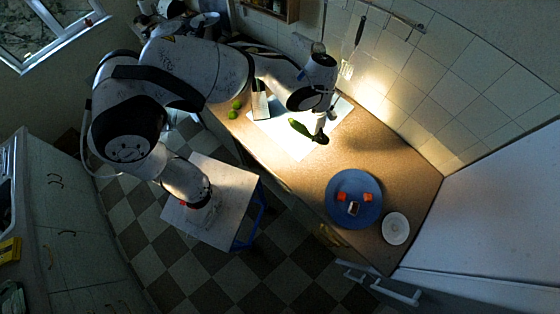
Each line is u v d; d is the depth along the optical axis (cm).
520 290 20.3
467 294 29.4
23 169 83.9
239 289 133.7
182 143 194.6
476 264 32.8
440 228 57.4
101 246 117.4
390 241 67.2
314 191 79.7
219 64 27.6
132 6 155.1
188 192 48.5
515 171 38.4
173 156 53.5
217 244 75.7
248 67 33.7
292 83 45.3
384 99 85.7
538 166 31.5
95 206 144.3
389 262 64.9
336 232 72.3
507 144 48.2
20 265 57.2
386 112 89.7
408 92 72.6
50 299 57.3
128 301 100.5
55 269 70.0
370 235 70.5
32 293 52.3
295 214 135.8
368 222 71.1
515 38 31.9
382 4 55.6
